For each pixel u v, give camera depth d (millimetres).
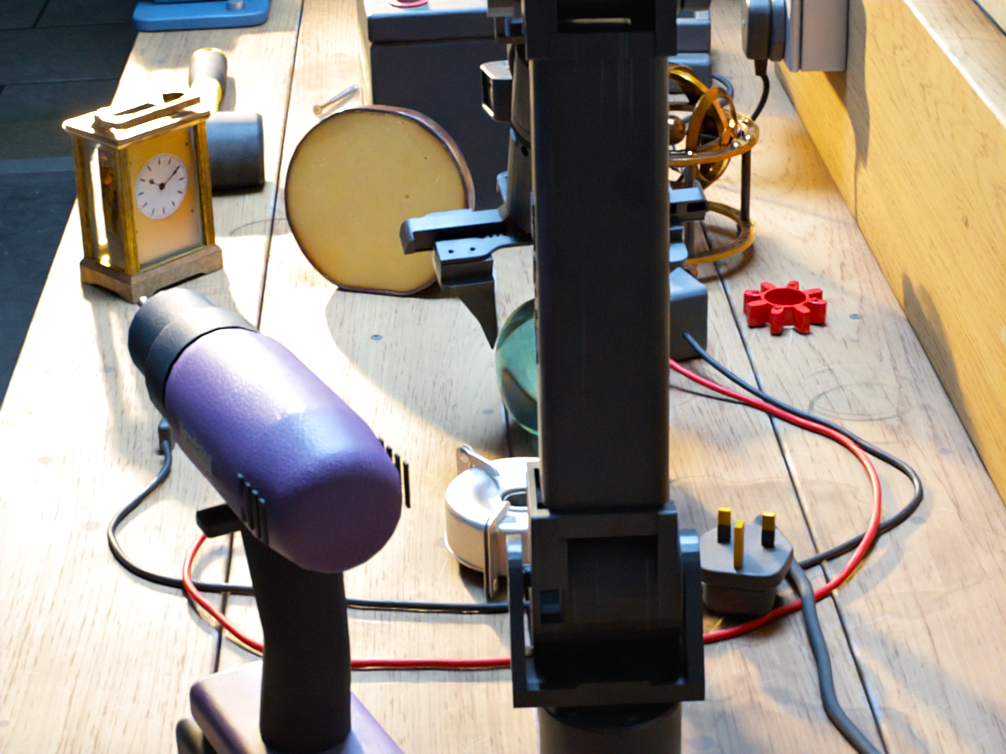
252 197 1612
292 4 2089
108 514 1177
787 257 1488
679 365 1300
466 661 1033
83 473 1221
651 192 826
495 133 1543
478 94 1529
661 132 820
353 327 1396
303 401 778
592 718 891
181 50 1960
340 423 768
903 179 1378
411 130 1405
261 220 1569
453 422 1271
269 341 833
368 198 1426
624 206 828
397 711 1003
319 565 762
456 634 1063
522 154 1128
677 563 880
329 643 820
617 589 880
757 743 974
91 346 1377
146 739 984
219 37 1994
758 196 1594
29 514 1178
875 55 1443
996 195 1152
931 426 1254
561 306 841
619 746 887
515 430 1260
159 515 1175
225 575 1121
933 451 1226
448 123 1535
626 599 881
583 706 899
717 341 1365
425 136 1403
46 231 4024
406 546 1142
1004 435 1158
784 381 1312
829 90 1615
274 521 754
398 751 849
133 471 1222
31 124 4596
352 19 2037
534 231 849
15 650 1053
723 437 1246
